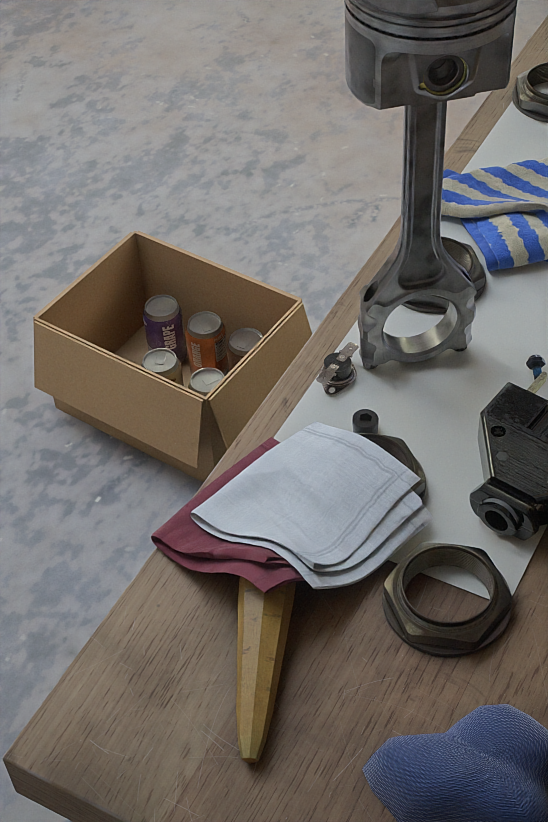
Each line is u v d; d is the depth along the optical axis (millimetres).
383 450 802
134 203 2507
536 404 818
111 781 688
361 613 754
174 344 2136
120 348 2222
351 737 699
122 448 2067
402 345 886
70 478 2029
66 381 2006
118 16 2999
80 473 2035
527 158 1049
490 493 772
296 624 751
